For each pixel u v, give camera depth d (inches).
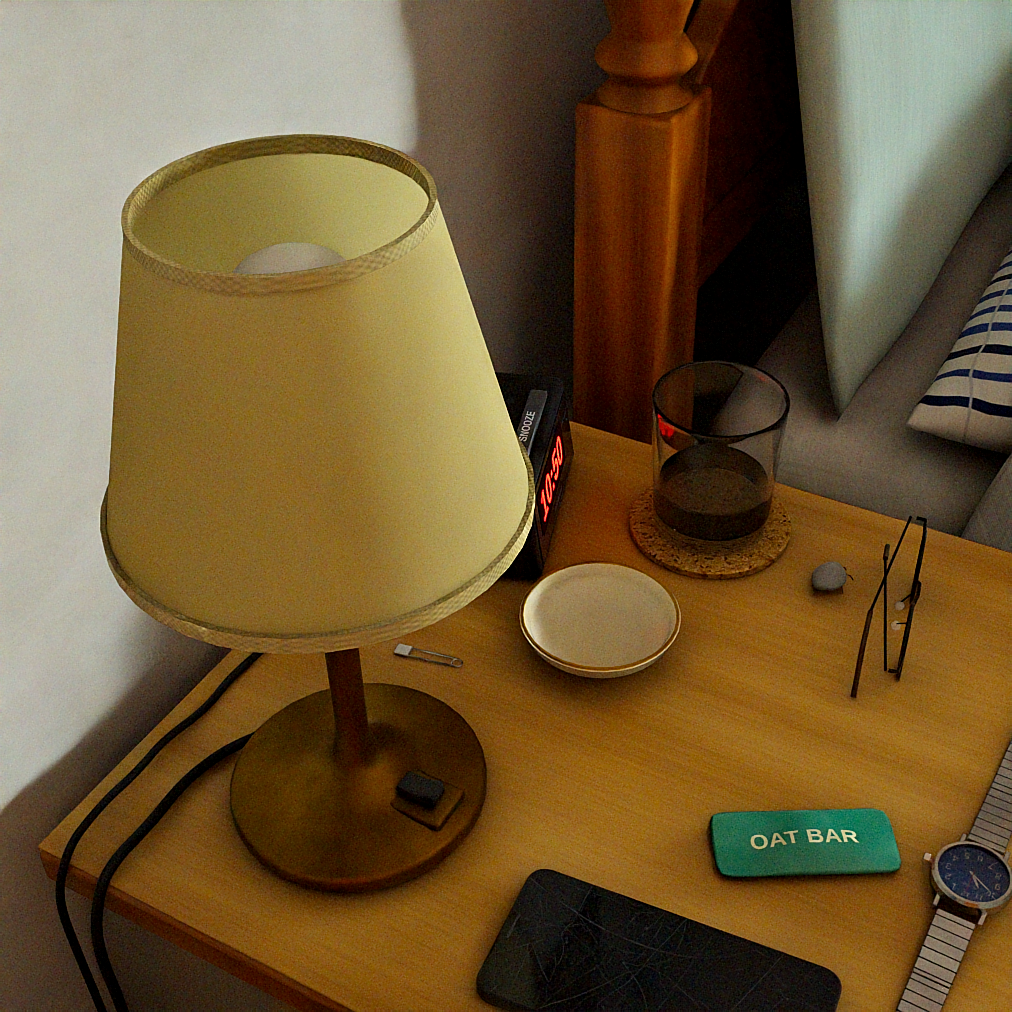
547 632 31.01
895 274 41.62
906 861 26.47
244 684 30.46
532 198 40.95
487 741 29.03
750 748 28.74
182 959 28.55
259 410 19.03
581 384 40.73
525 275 42.05
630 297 38.10
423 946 25.25
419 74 33.59
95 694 29.49
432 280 19.64
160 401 19.57
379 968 24.92
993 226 50.99
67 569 27.54
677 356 40.14
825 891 25.99
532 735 29.14
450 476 20.57
